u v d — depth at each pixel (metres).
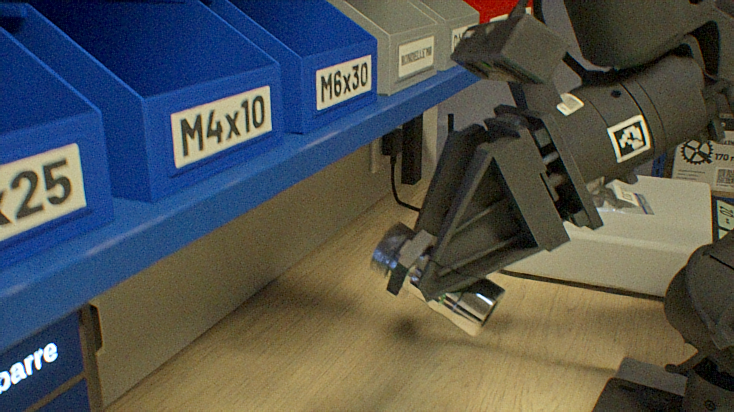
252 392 0.658
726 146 2.403
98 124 0.288
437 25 0.656
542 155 0.434
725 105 2.729
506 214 0.424
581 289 0.860
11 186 0.252
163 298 0.686
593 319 0.790
